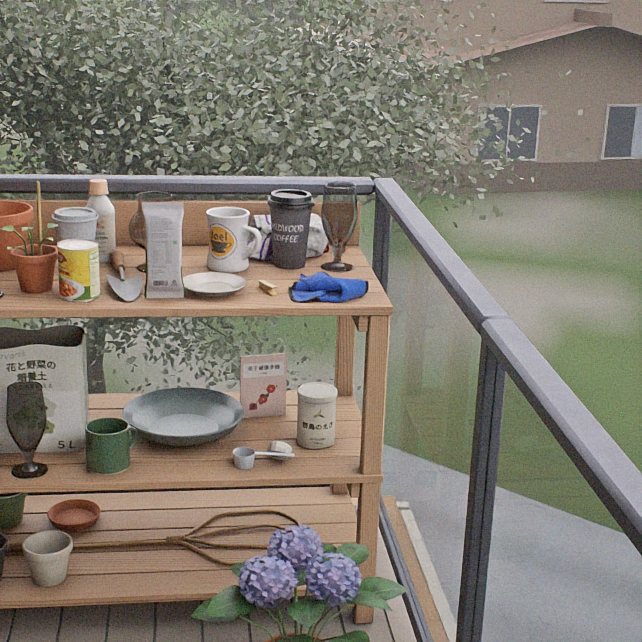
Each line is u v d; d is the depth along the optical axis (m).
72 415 2.268
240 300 2.129
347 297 2.137
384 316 2.135
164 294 2.123
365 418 2.204
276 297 2.154
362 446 2.236
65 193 2.433
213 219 2.261
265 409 2.489
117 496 2.657
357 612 2.353
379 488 2.260
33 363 2.219
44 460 2.254
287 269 2.334
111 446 2.184
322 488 2.732
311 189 2.493
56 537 2.330
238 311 2.090
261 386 2.468
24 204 2.296
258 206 2.472
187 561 2.397
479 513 1.727
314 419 2.321
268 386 2.472
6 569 2.342
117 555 2.409
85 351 2.306
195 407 2.480
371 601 1.970
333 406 2.333
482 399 1.664
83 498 2.642
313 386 2.362
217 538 2.491
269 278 2.269
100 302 2.088
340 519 2.591
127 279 2.217
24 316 2.040
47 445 2.282
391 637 2.330
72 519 2.538
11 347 2.333
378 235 2.558
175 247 2.079
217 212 2.320
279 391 2.484
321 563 2.068
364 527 2.286
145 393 2.463
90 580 2.314
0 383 2.224
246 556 2.424
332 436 2.357
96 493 2.691
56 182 2.415
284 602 2.432
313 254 2.422
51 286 2.146
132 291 2.144
